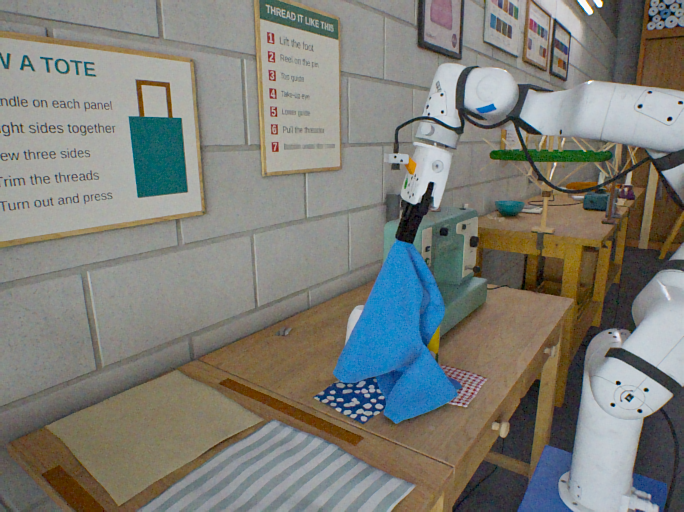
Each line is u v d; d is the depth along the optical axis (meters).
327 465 0.688
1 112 0.674
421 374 0.844
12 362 0.742
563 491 0.805
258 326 1.200
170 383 0.928
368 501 0.617
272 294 1.226
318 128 1.267
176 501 0.615
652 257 4.937
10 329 0.733
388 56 1.510
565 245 2.024
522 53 2.631
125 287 0.886
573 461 0.790
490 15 2.136
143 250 0.906
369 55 1.424
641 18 5.300
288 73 1.145
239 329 1.146
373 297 0.875
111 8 0.787
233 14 0.996
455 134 0.781
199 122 0.967
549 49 3.093
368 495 0.627
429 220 1.118
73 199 0.777
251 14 1.035
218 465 0.692
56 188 0.753
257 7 1.036
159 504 0.610
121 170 0.838
